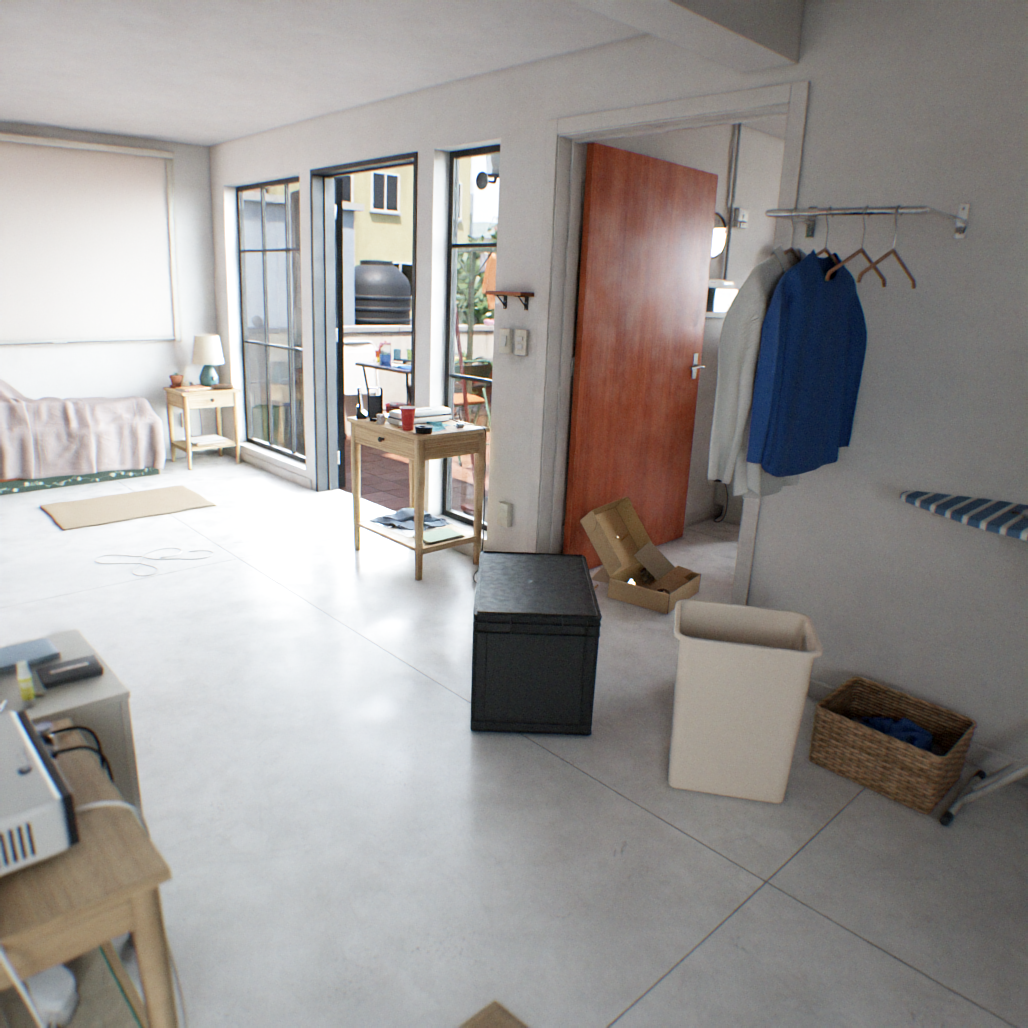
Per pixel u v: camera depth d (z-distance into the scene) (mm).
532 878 1899
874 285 2446
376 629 3250
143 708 2566
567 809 2165
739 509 4931
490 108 3559
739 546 2954
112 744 1487
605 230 3542
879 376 2482
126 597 3447
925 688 2525
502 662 2461
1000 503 2149
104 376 5635
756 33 2308
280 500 5072
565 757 2411
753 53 2419
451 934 1718
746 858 1991
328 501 5095
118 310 5569
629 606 3598
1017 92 2063
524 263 3560
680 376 4243
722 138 4274
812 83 2477
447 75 3610
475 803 2175
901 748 2194
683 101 2818
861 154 2404
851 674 2711
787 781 2323
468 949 1679
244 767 2284
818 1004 1560
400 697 2723
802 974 1635
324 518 4729
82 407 5237
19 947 933
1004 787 2308
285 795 2168
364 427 3931
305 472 5406
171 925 1695
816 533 2729
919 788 2175
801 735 2575
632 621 3435
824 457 2517
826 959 1675
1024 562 2250
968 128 2170
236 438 5953
